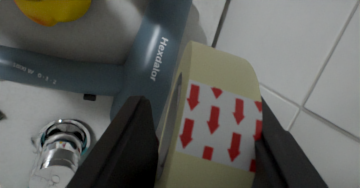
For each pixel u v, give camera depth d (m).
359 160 0.163
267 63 0.261
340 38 0.186
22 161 0.276
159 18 0.214
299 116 0.213
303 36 0.219
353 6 0.180
